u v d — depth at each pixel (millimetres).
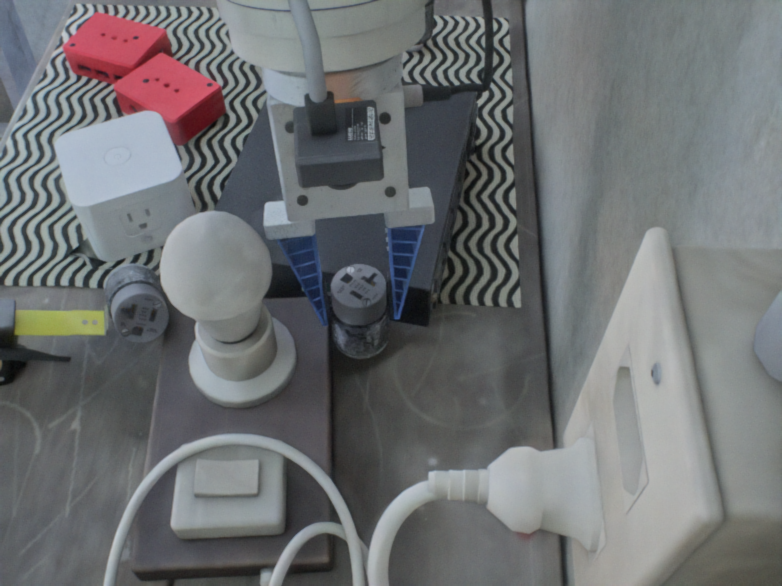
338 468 483
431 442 493
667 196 299
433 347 534
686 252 191
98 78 691
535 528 229
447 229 542
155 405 484
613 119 389
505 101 679
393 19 337
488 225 596
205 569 428
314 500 448
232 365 461
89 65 681
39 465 484
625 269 354
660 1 319
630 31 364
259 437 437
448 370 523
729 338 176
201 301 400
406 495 236
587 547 227
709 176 256
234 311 409
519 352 531
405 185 412
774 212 208
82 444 492
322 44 335
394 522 235
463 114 604
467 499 234
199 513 421
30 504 469
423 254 523
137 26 694
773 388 169
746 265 188
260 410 481
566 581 452
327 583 442
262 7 327
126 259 577
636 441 209
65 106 675
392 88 379
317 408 482
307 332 515
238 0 332
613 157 386
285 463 448
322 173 322
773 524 155
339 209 418
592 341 413
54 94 684
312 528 422
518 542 456
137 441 493
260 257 410
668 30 307
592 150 434
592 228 426
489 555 451
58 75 699
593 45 444
